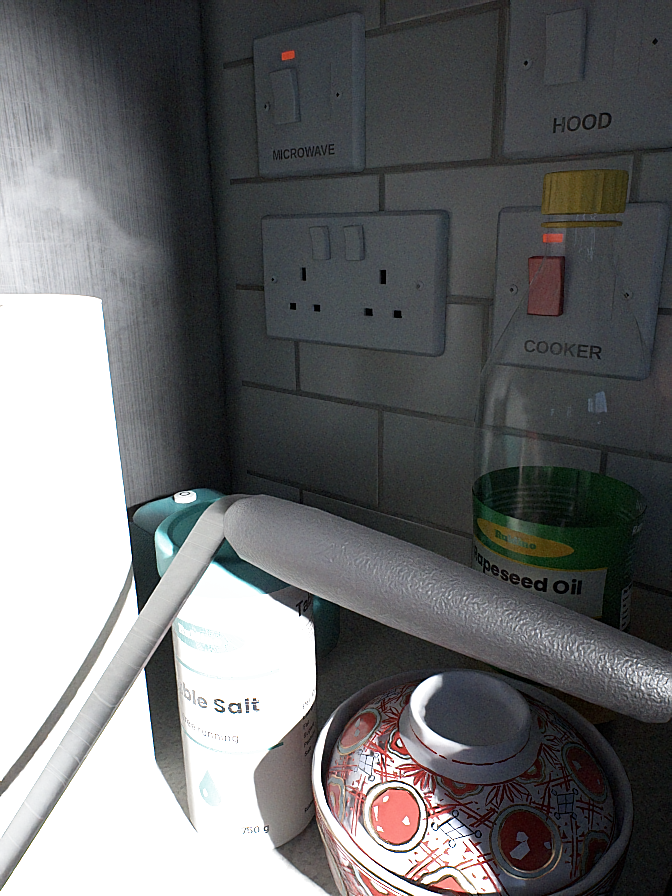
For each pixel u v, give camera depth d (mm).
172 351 495
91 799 273
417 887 202
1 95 373
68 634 251
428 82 380
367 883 211
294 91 420
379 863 215
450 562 192
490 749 222
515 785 222
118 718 280
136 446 485
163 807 314
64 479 239
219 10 471
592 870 207
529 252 358
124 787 288
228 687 264
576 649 171
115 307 452
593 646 171
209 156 490
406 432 449
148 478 498
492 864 205
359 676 405
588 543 285
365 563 192
